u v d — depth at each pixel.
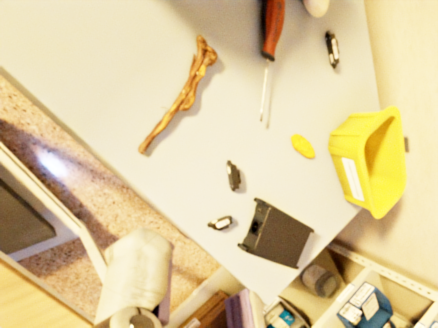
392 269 1.094
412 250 0.881
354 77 0.443
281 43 0.343
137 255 0.076
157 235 0.085
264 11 0.303
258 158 0.394
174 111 0.294
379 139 0.486
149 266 0.077
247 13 0.305
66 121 0.249
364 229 0.989
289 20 0.337
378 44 0.452
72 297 1.101
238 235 0.431
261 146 0.388
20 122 0.806
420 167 0.595
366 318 1.217
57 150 0.884
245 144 0.371
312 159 0.461
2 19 0.203
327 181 0.509
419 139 0.541
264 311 1.168
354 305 1.034
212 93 0.317
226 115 0.338
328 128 0.454
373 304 1.144
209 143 0.340
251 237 0.427
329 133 0.460
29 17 0.211
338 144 0.445
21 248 0.777
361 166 0.426
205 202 0.371
